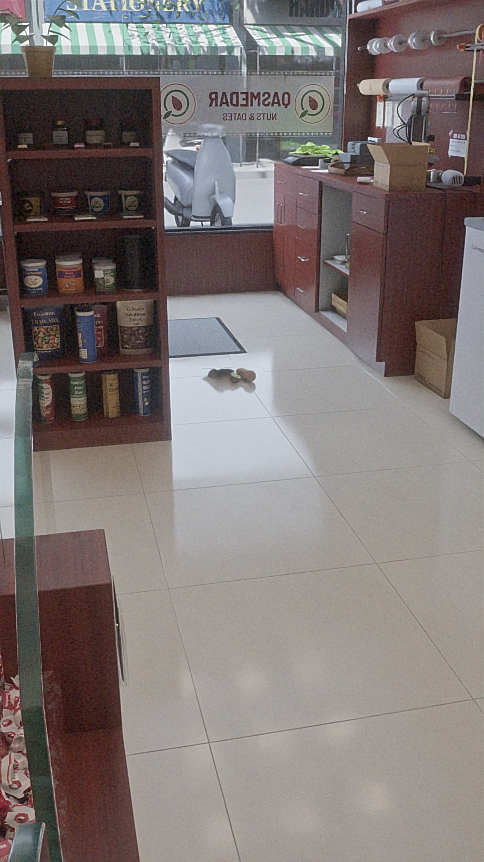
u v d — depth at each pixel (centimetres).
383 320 398.2
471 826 156.4
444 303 402.0
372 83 514.5
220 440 334.4
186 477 302.1
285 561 247.5
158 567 244.4
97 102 314.1
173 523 269.6
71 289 311.2
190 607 225.2
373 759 172.9
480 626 216.6
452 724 182.5
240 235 571.1
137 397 335.4
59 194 312.2
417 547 255.0
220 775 168.9
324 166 501.5
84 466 311.0
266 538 260.4
